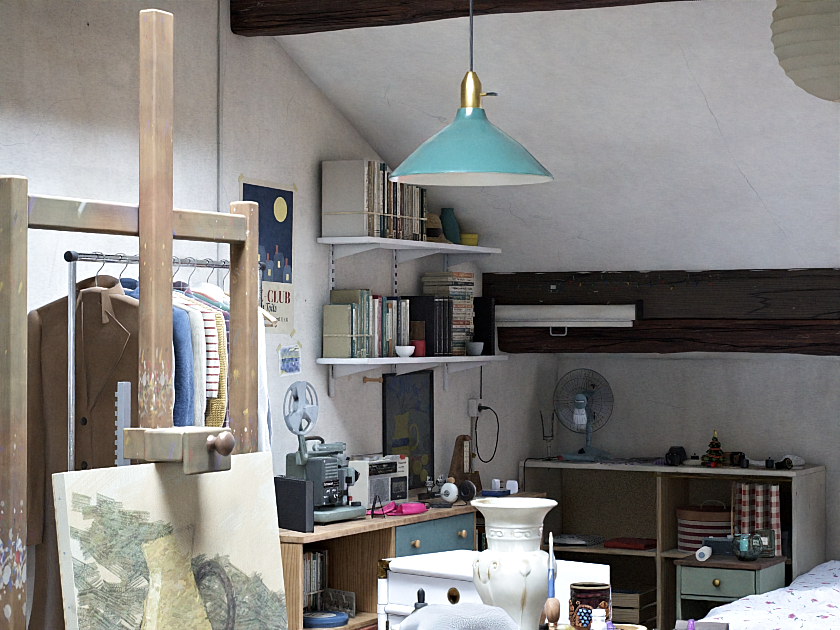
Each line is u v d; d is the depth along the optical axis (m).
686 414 8.513
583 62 6.374
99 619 2.292
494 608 2.864
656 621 8.435
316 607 6.626
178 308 5.400
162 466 2.442
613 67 6.366
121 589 2.337
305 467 6.429
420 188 7.158
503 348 8.224
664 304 7.723
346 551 6.685
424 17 6.103
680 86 6.393
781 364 8.316
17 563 2.260
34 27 5.481
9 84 5.384
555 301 7.940
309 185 6.837
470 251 7.558
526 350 8.175
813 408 8.250
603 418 8.695
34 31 5.481
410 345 7.162
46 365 5.295
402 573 6.324
